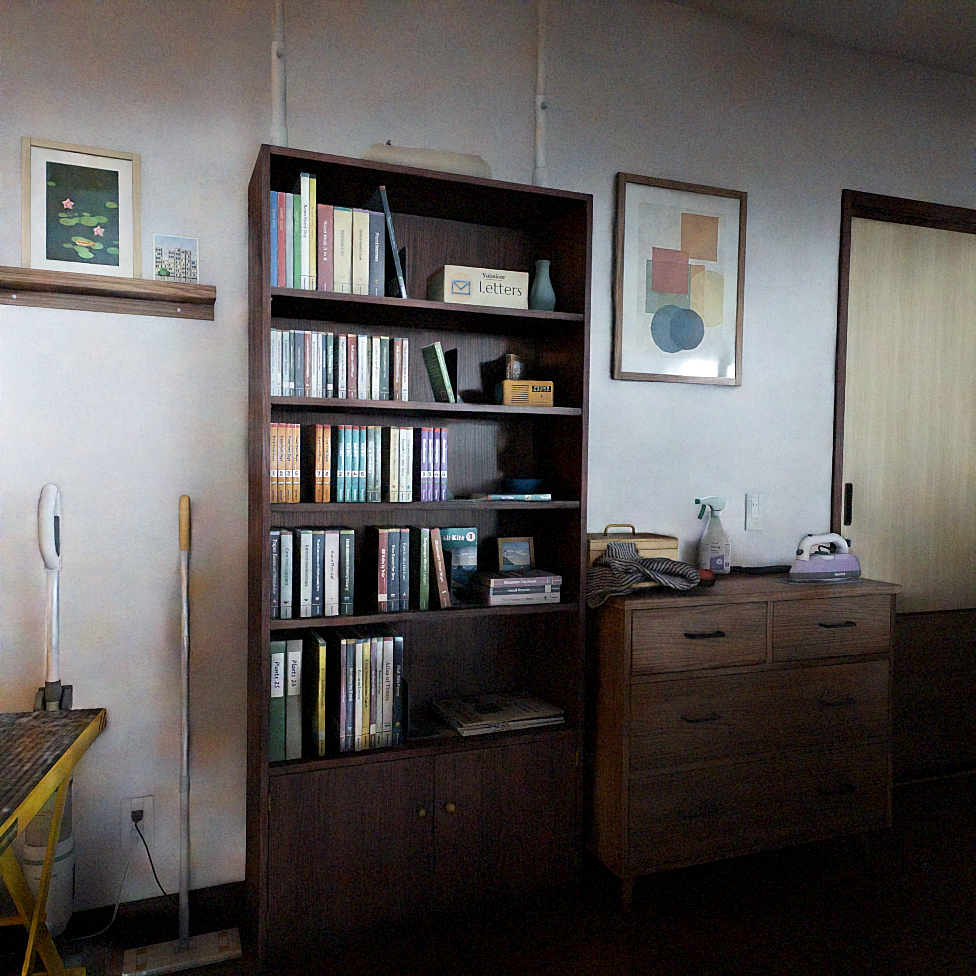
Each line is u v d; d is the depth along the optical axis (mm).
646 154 2432
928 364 2898
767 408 2636
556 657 2177
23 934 1895
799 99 2631
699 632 2063
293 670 1832
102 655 1938
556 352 2175
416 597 1967
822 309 2702
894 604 2305
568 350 2111
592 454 2405
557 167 2326
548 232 2220
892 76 2769
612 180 2394
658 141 2446
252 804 1921
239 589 2047
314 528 1931
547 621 2228
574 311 2080
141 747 1978
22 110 1838
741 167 2560
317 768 1825
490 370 2255
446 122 2200
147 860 1994
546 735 2036
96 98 1890
